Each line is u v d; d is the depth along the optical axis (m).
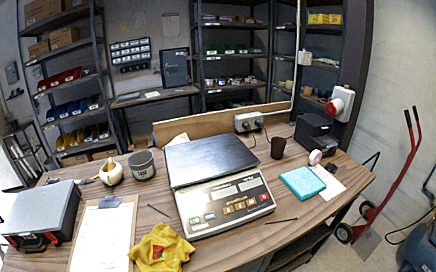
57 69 1.429
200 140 0.659
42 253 0.277
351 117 0.690
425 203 0.786
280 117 1.033
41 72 1.322
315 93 1.853
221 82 2.039
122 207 0.499
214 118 0.867
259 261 0.488
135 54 1.812
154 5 1.612
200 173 0.498
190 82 2.080
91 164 0.698
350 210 1.410
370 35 0.507
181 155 0.576
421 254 0.522
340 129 0.756
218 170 0.509
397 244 0.920
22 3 0.735
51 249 0.303
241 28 2.138
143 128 2.295
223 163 0.537
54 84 1.263
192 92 1.840
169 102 2.281
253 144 0.839
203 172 0.502
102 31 1.507
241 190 0.494
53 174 0.607
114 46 1.539
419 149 0.868
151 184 0.608
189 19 1.857
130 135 2.223
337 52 1.526
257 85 2.164
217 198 0.470
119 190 0.570
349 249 1.058
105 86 1.829
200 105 2.477
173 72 1.941
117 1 1.405
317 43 1.744
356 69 0.591
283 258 0.708
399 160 1.079
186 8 1.772
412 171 0.944
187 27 1.900
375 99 1.249
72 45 1.135
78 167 0.672
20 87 1.212
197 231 0.409
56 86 1.221
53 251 0.300
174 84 2.014
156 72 2.028
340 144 0.770
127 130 2.161
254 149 0.802
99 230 0.408
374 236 1.082
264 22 2.208
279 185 0.597
